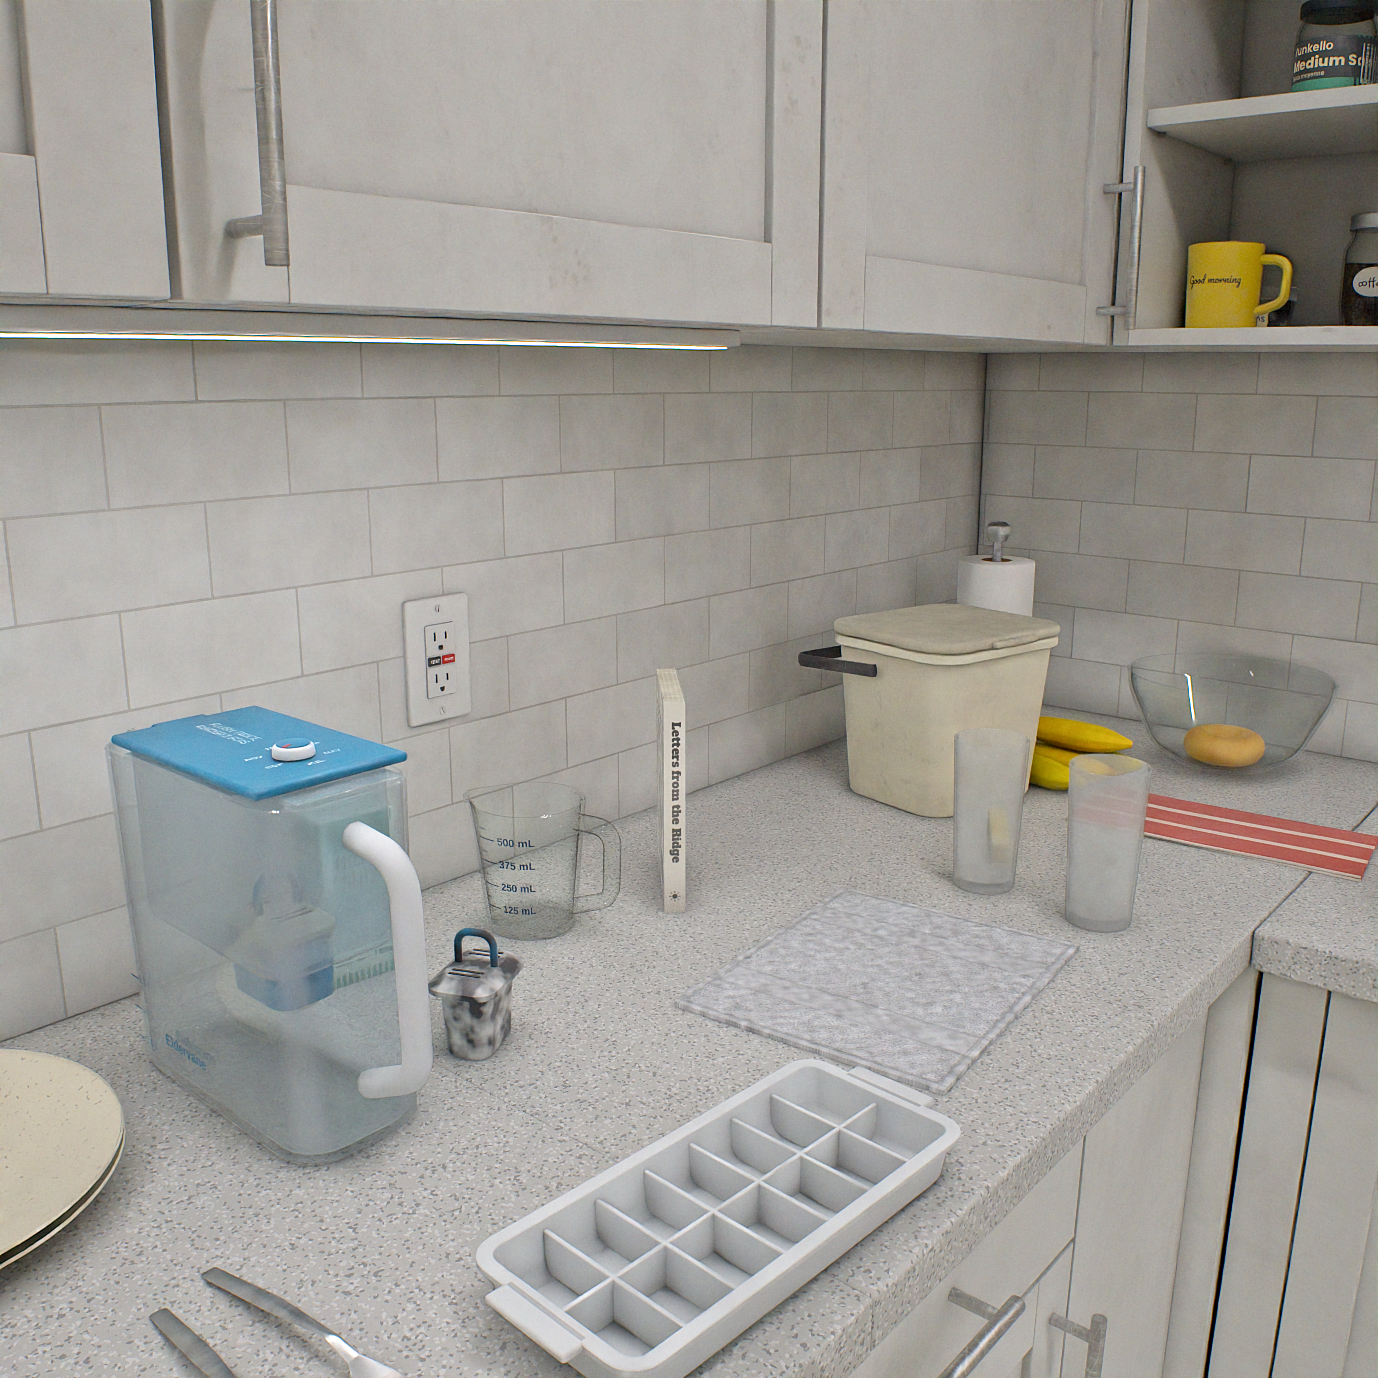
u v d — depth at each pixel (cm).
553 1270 67.5
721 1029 94.9
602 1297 63.4
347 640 109.9
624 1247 69.0
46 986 94.0
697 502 142.0
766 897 119.1
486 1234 71.7
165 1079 87.5
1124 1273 111.1
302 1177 76.8
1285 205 154.3
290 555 104.4
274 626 104.2
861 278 103.8
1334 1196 113.9
